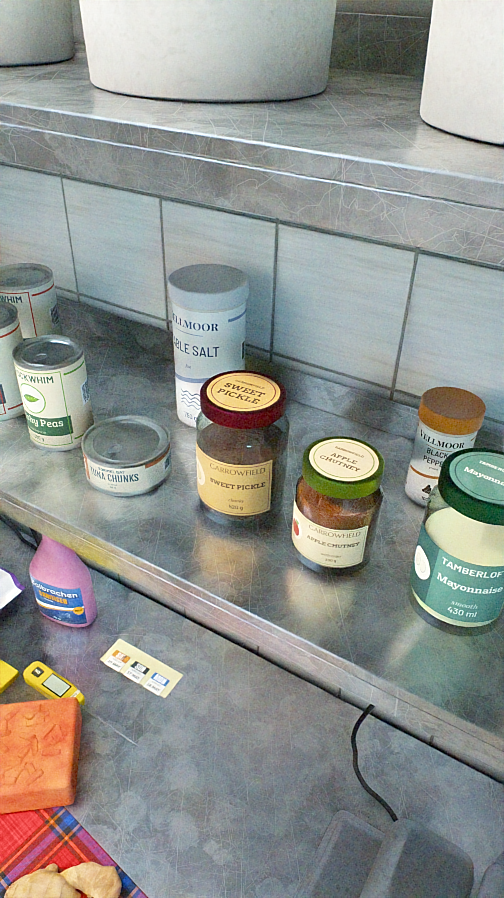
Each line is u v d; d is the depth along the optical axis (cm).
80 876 77.6
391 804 88.1
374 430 71.8
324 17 40.0
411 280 62.2
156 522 58.8
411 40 51.4
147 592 117.2
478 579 45.6
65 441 66.5
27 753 86.5
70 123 35.9
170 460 64.1
